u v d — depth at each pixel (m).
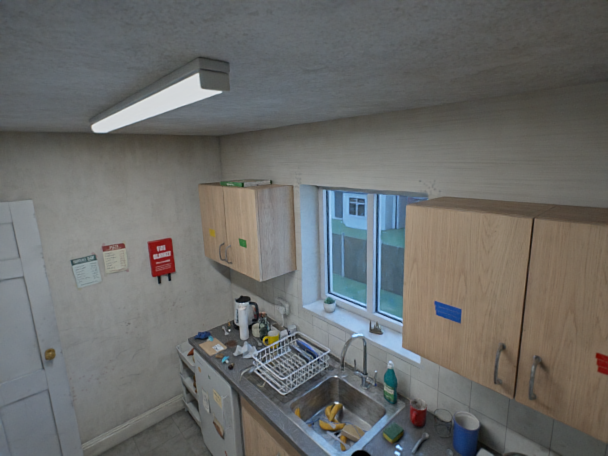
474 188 1.315
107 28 0.484
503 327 1.021
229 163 2.751
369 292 2.039
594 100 1.011
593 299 0.844
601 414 0.869
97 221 2.278
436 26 0.515
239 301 2.441
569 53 0.684
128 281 2.464
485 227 1.014
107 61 0.643
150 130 2.139
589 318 0.857
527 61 0.736
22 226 1.881
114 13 0.436
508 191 1.226
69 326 2.242
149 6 0.419
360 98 1.157
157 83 0.803
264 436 1.780
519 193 1.200
